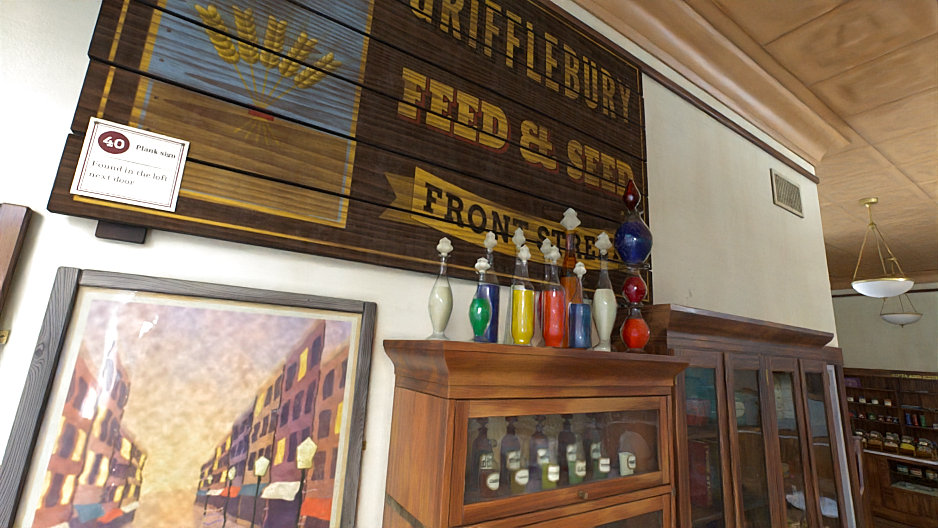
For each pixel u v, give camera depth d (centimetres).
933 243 552.2
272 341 100.0
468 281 133.7
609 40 193.6
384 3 127.2
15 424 74.7
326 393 104.7
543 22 166.3
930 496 541.8
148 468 84.3
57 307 79.8
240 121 100.2
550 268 147.3
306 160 107.3
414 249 119.9
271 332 100.2
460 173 134.5
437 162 128.7
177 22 96.1
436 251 123.7
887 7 201.9
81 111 84.5
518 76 153.7
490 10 151.3
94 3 92.2
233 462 92.0
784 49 231.3
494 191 139.2
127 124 88.2
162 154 90.3
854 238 549.3
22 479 74.3
